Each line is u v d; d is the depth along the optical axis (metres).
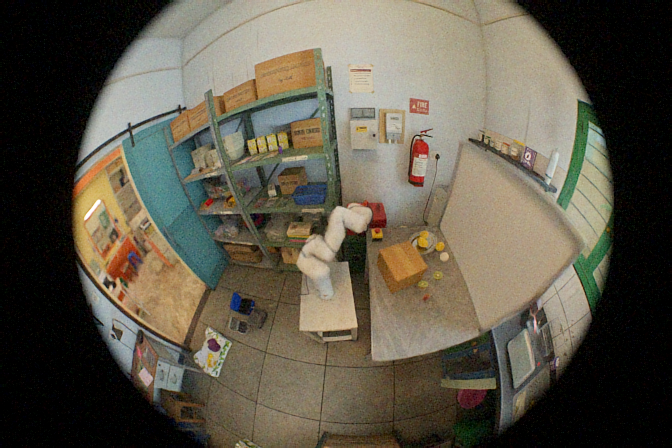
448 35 0.516
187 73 0.648
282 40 0.693
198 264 1.307
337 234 0.693
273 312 1.355
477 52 0.522
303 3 0.438
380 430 0.339
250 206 1.236
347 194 1.593
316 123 0.948
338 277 0.962
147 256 1.717
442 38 0.559
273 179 1.525
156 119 0.573
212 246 1.597
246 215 1.244
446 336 0.486
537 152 0.433
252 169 1.457
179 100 0.784
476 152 0.595
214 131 0.770
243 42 0.630
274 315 1.328
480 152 0.546
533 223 0.273
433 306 0.633
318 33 0.676
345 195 1.602
